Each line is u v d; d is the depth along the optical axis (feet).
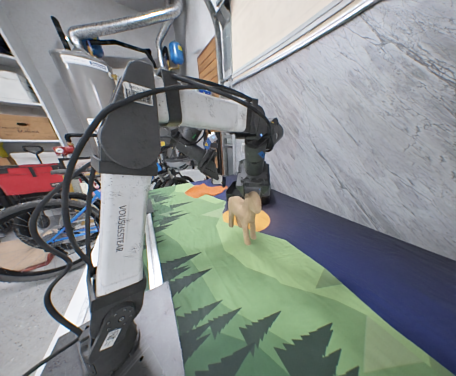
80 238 6.112
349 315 1.238
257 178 1.484
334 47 2.203
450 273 1.605
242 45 4.297
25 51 6.977
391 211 2.014
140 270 0.861
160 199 3.420
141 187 0.755
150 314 1.168
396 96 1.811
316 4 2.695
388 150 1.926
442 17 1.575
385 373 0.999
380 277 1.530
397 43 1.768
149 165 0.741
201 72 7.111
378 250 1.841
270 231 2.207
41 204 0.760
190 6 6.792
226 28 4.695
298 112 2.793
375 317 1.235
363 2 1.895
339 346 1.081
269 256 1.777
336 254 1.785
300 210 2.741
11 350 3.260
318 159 2.644
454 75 1.551
